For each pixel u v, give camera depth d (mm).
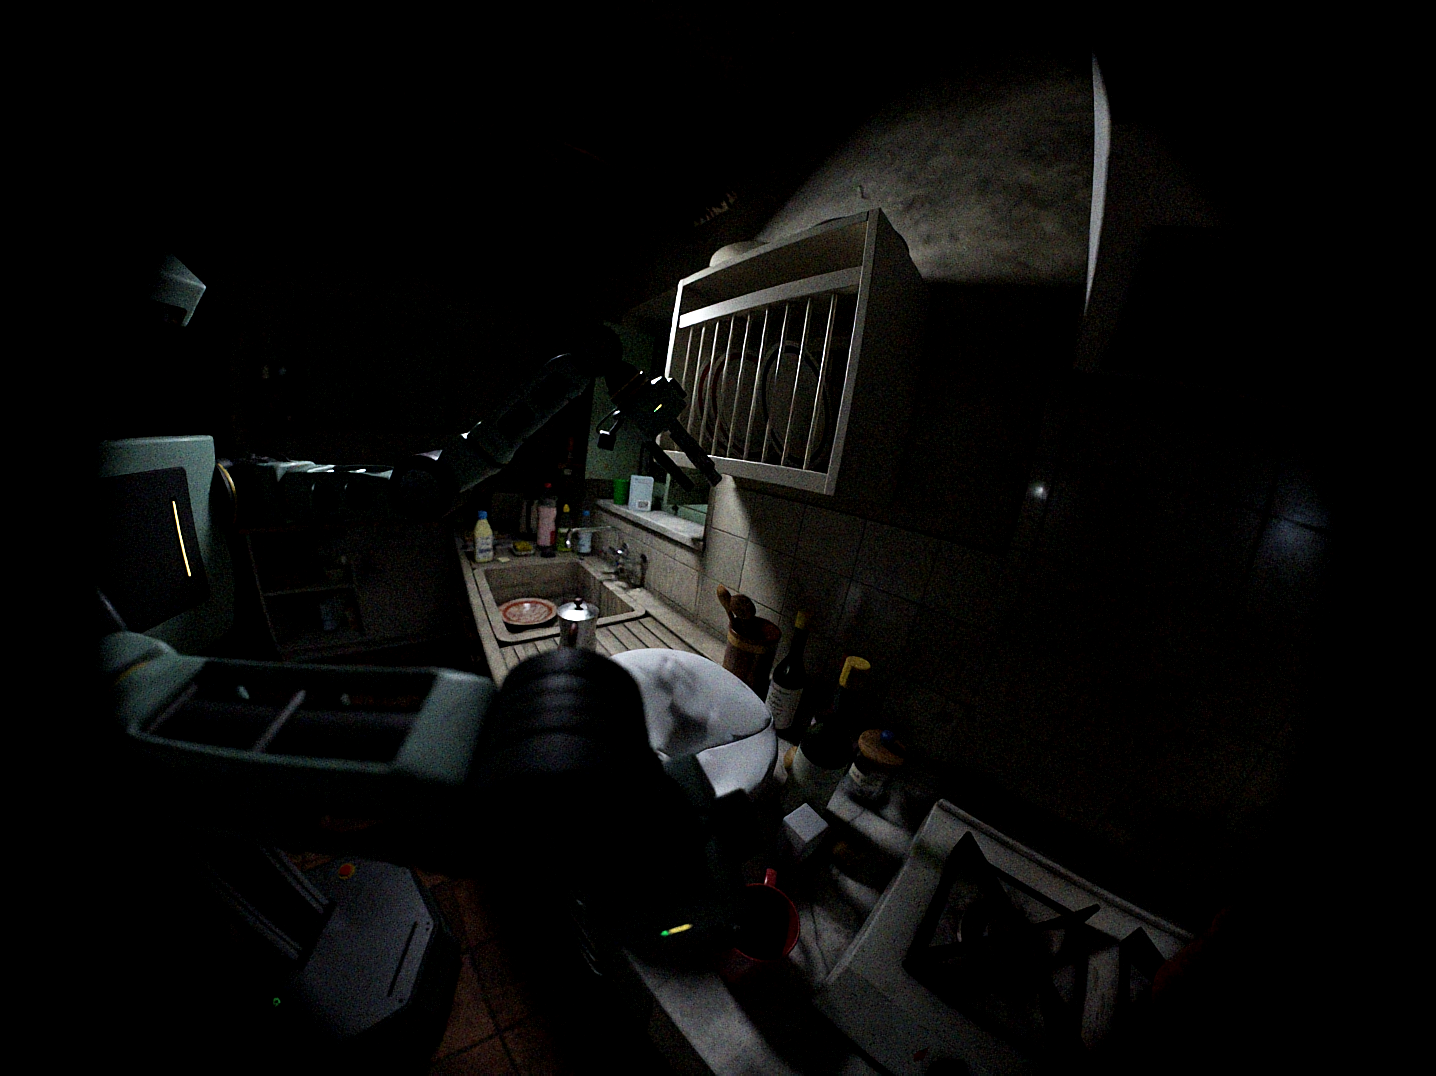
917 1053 150
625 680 141
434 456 394
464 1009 463
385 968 383
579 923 426
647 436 464
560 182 935
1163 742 299
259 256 874
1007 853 333
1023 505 452
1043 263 368
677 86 550
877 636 657
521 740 93
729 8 333
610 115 516
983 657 510
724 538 958
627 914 123
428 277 1553
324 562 1534
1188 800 257
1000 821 454
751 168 748
